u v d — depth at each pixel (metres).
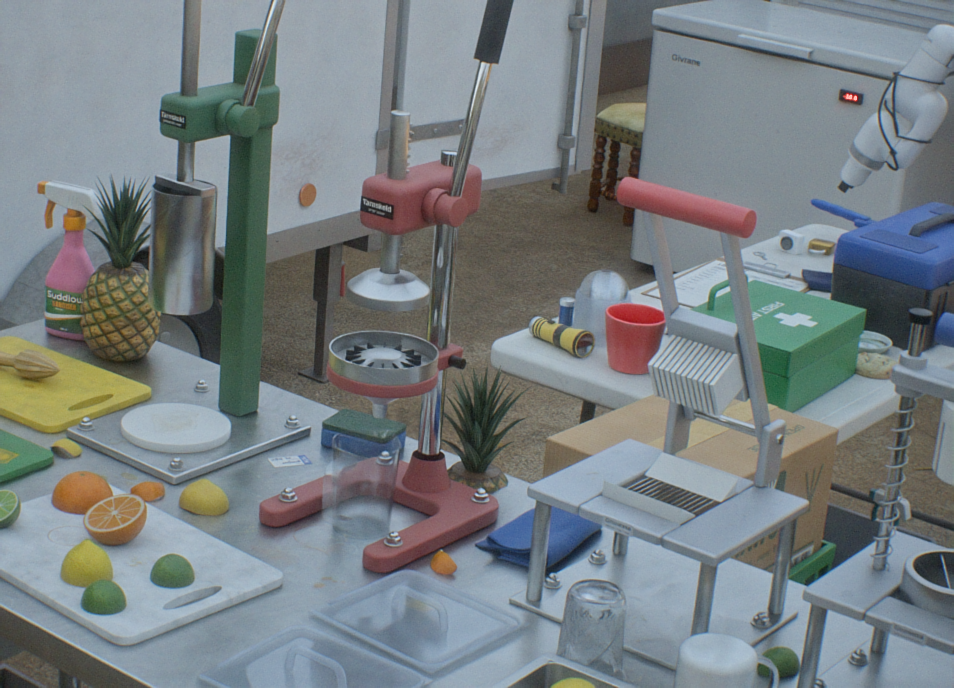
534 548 2.177
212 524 2.340
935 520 4.176
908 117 3.920
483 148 5.393
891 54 5.734
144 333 2.806
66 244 2.868
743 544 2.059
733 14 6.162
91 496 2.315
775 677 1.978
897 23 6.623
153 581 2.160
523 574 2.269
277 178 4.851
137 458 2.477
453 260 2.347
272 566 2.246
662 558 2.331
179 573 2.154
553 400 5.274
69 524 2.286
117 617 2.081
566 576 2.258
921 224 3.661
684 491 2.187
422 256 6.401
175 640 2.065
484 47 2.213
